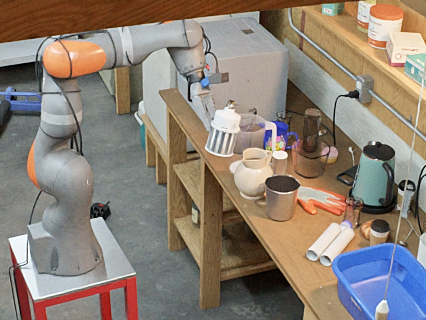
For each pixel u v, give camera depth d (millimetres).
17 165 4782
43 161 2631
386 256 2479
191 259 4049
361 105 3200
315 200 2891
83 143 5029
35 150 2637
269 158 2940
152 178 4697
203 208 3421
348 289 2285
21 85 5731
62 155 2637
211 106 2662
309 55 3593
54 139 2591
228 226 3964
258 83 3288
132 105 5491
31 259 2856
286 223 2797
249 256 3759
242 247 3818
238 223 3987
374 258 2466
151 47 2533
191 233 3906
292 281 2534
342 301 2410
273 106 3373
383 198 2826
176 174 3877
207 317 3676
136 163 4838
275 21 4095
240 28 3451
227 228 3949
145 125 4400
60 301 2725
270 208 2787
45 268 2785
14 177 4666
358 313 2305
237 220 3524
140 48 2531
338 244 2626
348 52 3248
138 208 4428
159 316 3673
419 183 2619
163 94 3640
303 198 2901
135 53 2534
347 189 2993
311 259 2621
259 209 2868
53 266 2798
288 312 3716
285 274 2661
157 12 623
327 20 2961
